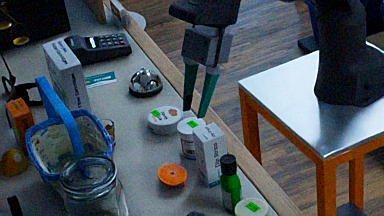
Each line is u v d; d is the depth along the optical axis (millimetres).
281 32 3903
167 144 1749
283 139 3186
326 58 1850
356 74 1838
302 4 4120
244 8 4158
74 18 2310
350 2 1797
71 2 2401
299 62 2066
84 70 2057
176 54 3845
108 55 2071
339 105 1886
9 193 1671
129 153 1738
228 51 1408
